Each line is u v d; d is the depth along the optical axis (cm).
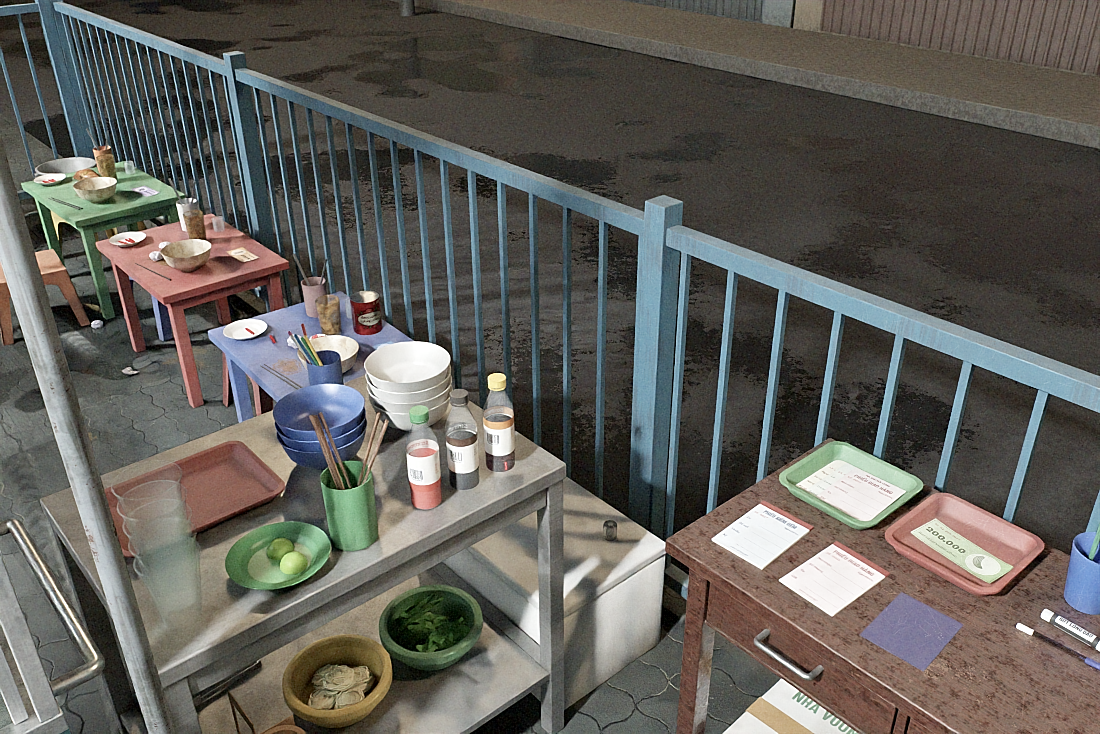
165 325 387.6
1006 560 152.1
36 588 262.1
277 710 200.0
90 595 184.8
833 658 136.6
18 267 100.0
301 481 179.4
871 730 140.4
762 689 229.3
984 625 140.2
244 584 152.0
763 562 152.0
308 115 319.1
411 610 215.3
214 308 415.4
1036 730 123.9
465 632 210.5
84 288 434.8
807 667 146.6
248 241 359.9
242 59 349.6
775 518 161.7
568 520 235.3
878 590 146.8
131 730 195.9
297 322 300.1
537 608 212.3
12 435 328.9
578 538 229.3
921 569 150.9
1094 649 136.0
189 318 407.1
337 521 158.7
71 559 179.4
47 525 285.9
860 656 135.2
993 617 141.6
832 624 140.6
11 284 100.9
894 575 149.7
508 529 232.4
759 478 211.5
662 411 230.5
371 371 191.5
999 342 159.7
